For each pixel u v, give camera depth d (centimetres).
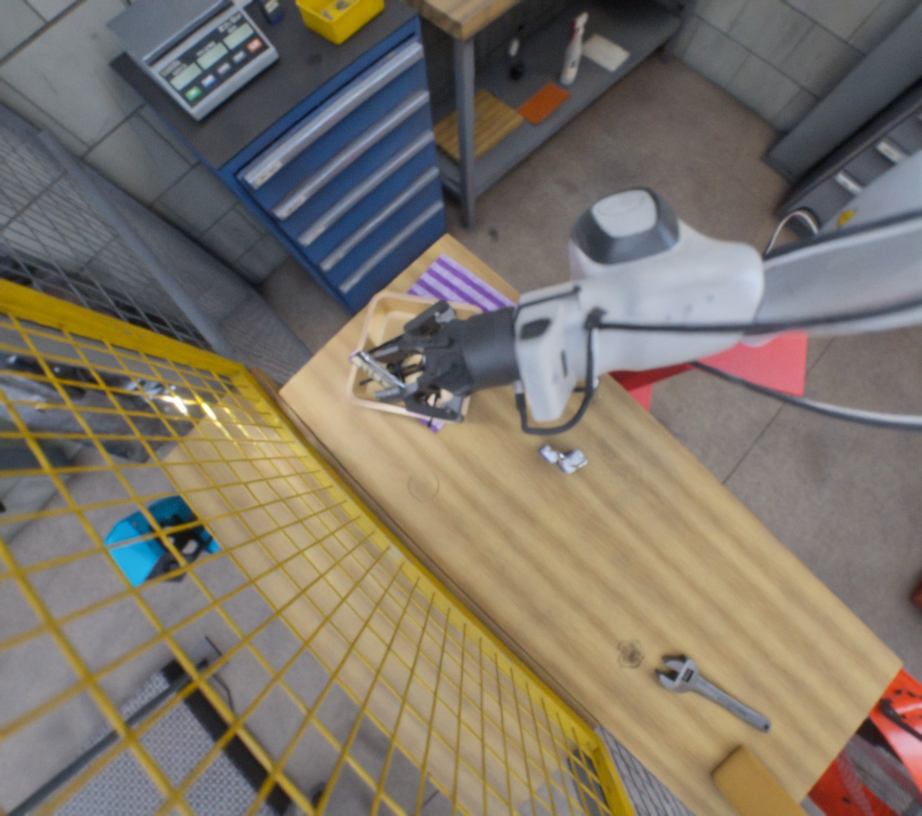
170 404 117.5
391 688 26.1
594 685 47.4
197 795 120.7
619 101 172.2
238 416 54.6
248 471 53.3
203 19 60.8
